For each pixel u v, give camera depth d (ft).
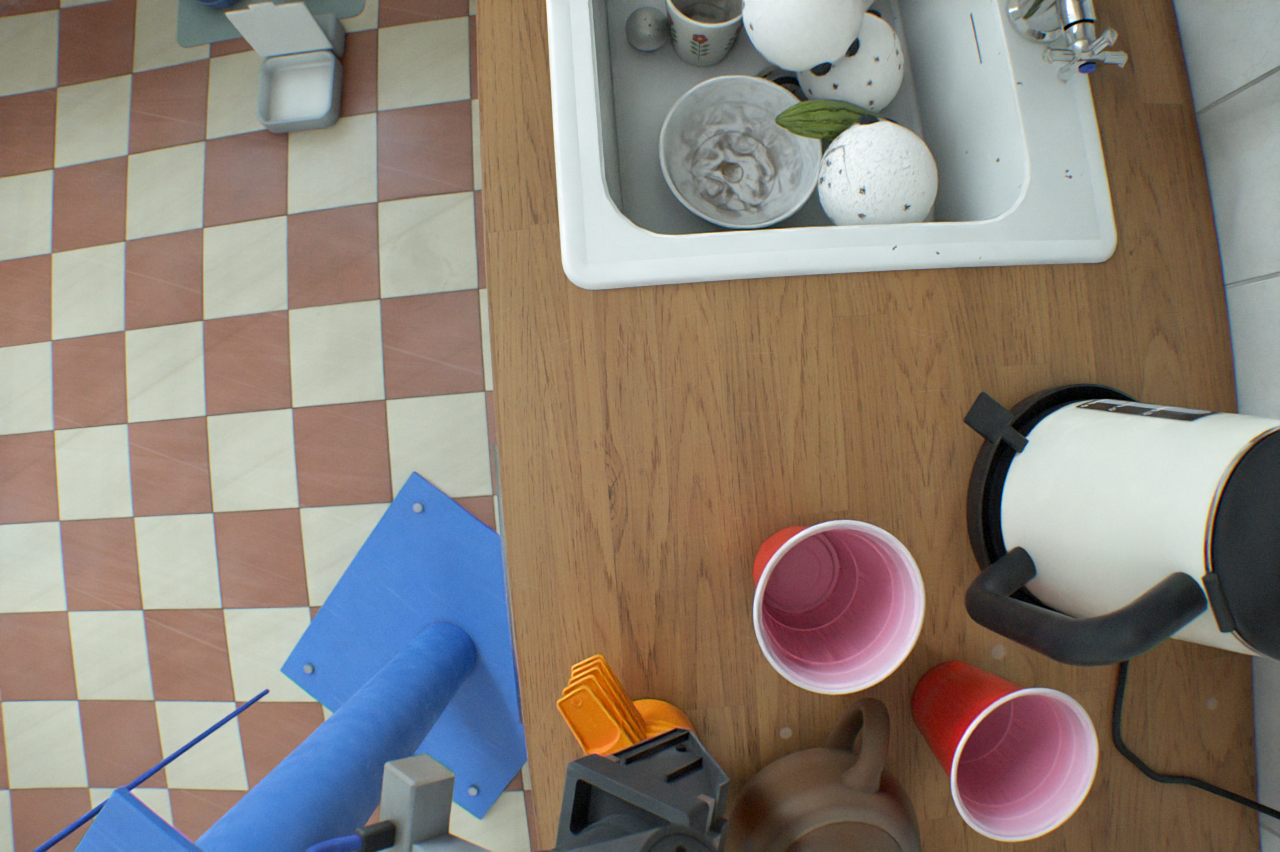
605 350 1.674
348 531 4.585
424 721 3.331
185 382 4.611
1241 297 1.640
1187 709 1.651
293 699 4.542
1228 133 1.614
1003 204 1.769
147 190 4.656
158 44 4.697
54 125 4.671
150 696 4.532
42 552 4.562
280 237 4.649
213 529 4.578
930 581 1.660
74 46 4.693
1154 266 1.691
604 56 1.976
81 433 4.593
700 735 1.644
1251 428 1.022
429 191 4.666
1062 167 1.690
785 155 2.154
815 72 1.848
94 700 4.532
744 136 2.185
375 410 4.613
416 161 4.673
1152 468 1.136
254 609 4.561
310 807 2.186
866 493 1.666
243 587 4.566
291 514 4.586
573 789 1.115
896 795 1.397
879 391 1.674
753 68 2.235
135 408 4.602
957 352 1.679
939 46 2.024
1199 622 1.034
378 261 4.649
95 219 4.648
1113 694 1.652
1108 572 1.213
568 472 1.664
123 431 4.596
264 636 4.555
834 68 1.960
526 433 1.666
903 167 1.755
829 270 1.675
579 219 1.673
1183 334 1.685
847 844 1.294
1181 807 1.642
